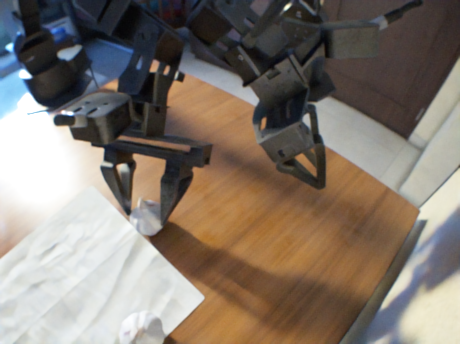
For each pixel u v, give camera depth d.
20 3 0.315
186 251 0.337
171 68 0.262
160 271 0.323
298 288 0.310
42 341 0.277
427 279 0.224
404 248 0.394
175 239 0.346
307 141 0.219
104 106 0.179
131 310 0.298
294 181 0.394
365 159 1.469
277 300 0.303
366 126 1.642
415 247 0.337
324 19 0.397
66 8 2.350
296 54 0.197
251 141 0.442
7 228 0.363
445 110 1.248
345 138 1.565
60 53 0.600
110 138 0.186
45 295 0.307
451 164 0.996
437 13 0.927
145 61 0.219
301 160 0.418
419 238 0.348
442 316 0.155
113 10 0.194
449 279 0.181
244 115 0.482
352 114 1.711
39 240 0.349
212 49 0.216
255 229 0.352
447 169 1.027
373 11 1.170
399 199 0.377
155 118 0.254
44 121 0.507
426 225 0.356
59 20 2.227
